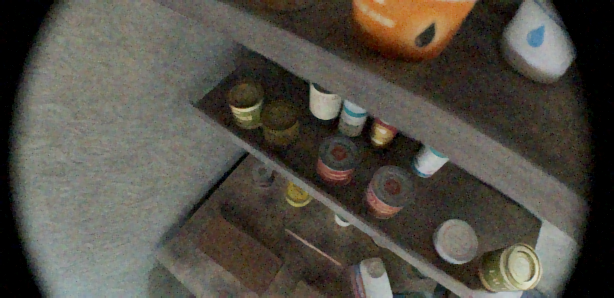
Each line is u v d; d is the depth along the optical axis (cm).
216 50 58.3
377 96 20.0
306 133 54.2
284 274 76.1
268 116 47.7
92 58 36.4
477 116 19.5
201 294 73.1
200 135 70.3
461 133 17.5
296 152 52.0
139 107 49.1
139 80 45.9
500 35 23.4
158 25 43.0
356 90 20.9
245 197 87.2
